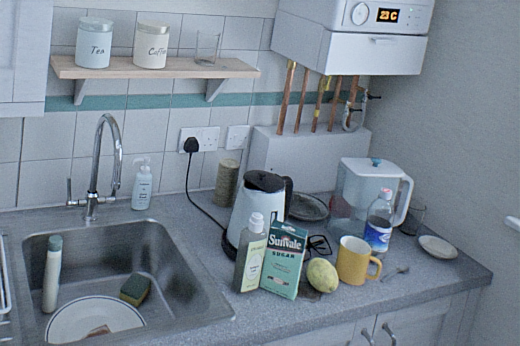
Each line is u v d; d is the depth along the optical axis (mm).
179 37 1570
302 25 1554
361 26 1469
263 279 1274
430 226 1670
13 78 1075
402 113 1794
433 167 1670
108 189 1584
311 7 1519
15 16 1054
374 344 1277
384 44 1497
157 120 1601
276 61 1737
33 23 1067
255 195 1347
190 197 1667
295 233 1233
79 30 1336
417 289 1353
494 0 1511
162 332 1094
